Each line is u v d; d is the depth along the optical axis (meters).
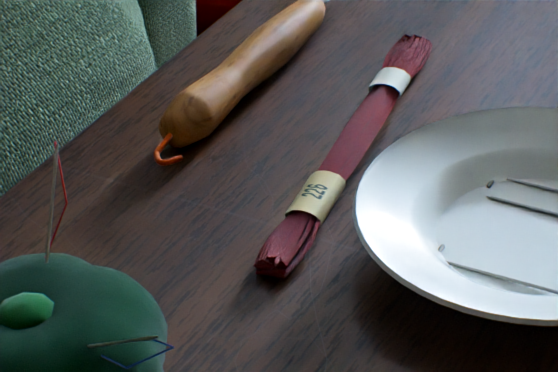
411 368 0.382
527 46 0.527
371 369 0.383
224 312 0.407
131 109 0.505
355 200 0.420
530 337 0.390
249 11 0.563
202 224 0.443
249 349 0.393
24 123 0.568
